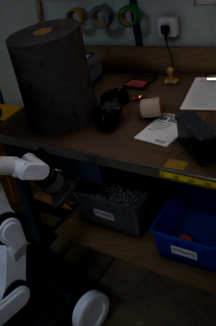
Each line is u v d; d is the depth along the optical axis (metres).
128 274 2.248
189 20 1.952
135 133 1.688
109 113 1.835
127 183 2.419
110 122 1.801
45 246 2.329
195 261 1.909
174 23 1.957
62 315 1.922
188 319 1.948
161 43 2.099
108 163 1.606
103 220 2.259
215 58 1.933
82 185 2.380
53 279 2.086
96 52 2.213
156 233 1.939
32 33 1.788
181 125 1.493
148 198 2.157
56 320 1.907
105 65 2.340
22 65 1.713
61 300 1.987
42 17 2.487
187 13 1.941
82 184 2.380
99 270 2.318
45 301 2.011
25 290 1.923
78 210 2.356
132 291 2.151
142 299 2.097
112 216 2.187
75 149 1.693
